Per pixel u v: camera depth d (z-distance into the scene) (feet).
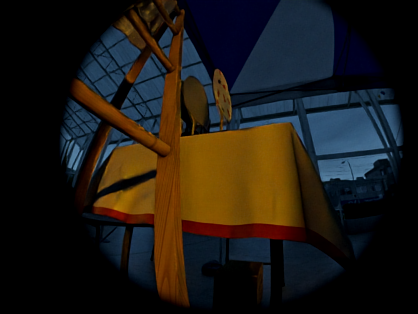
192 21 4.501
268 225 0.738
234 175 0.995
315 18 4.938
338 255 0.525
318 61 5.977
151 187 1.120
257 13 4.962
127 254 1.311
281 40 5.692
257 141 1.046
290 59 6.105
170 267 0.651
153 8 1.682
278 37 5.658
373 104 18.055
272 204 0.793
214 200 0.962
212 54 5.763
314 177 0.775
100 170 1.416
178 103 1.245
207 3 4.246
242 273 2.435
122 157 1.434
